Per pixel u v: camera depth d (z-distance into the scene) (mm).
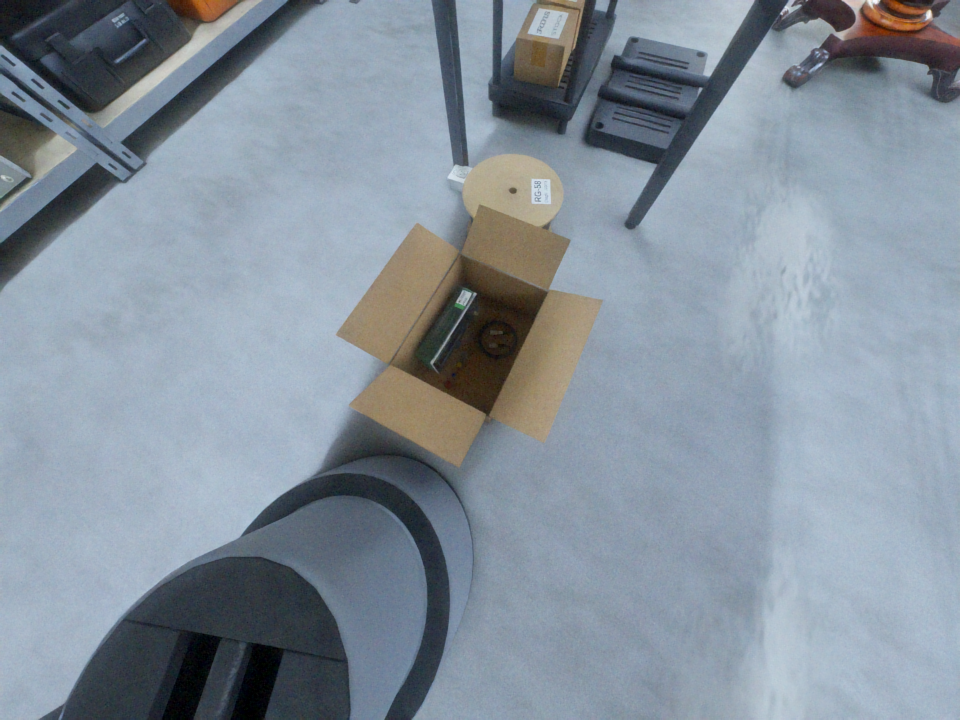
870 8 1047
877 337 777
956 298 814
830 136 1035
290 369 759
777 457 678
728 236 892
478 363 753
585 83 995
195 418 719
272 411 723
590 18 765
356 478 487
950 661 554
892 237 886
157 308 823
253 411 723
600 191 956
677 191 954
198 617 266
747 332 785
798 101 1099
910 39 1024
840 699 537
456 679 551
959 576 599
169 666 256
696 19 1289
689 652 562
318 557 300
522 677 551
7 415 724
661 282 839
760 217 915
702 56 1127
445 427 513
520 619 581
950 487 655
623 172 984
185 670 352
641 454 683
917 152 1005
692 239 889
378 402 519
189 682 352
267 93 1139
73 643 573
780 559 611
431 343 666
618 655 561
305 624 264
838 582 597
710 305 813
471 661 560
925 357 757
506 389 561
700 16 1297
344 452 689
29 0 810
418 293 627
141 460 687
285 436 702
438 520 487
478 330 784
